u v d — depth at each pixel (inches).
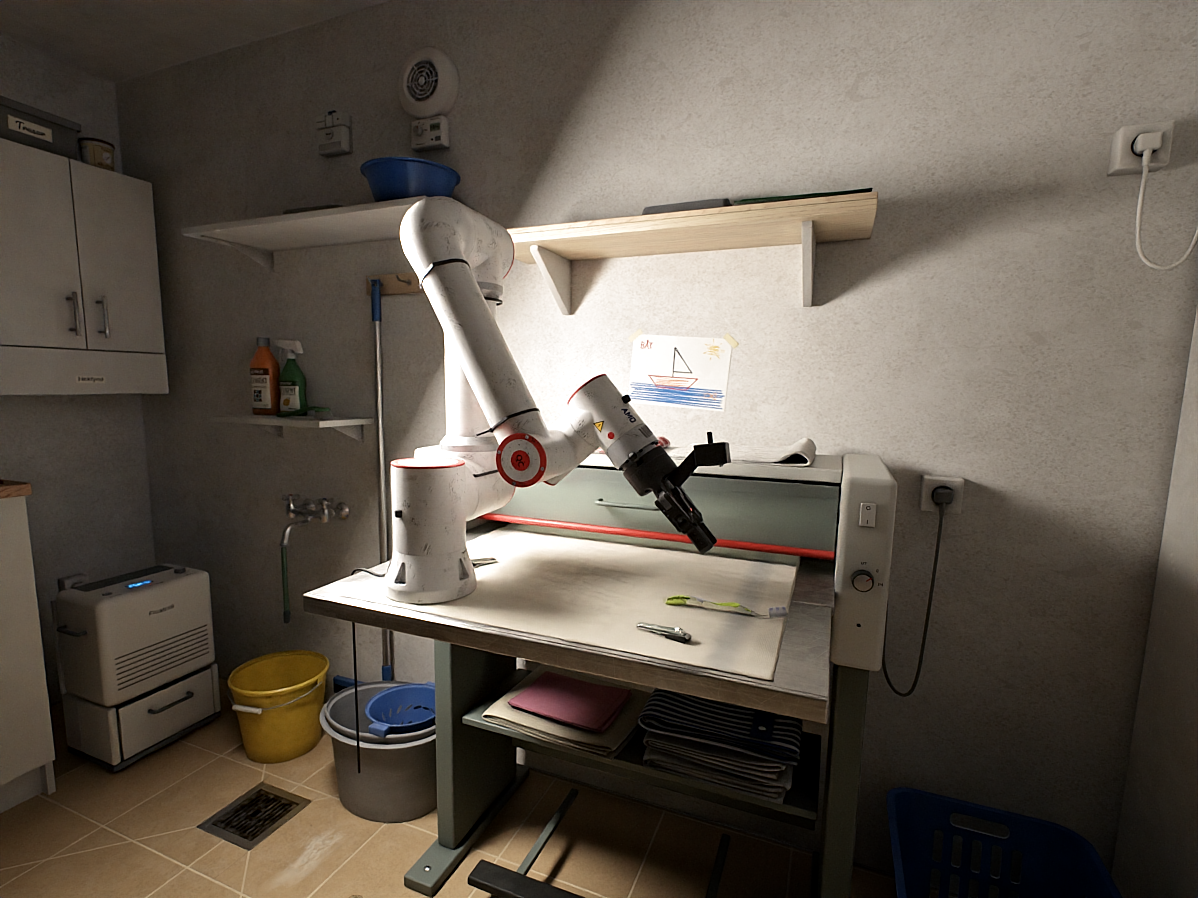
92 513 88.12
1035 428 48.64
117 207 78.97
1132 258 45.03
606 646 30.93
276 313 79.94
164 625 73.89
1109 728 49.09
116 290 79.52
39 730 64.86
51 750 66.01
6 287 69.08
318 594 38.10
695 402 59.26
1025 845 50.01
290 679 80.87
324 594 38.11
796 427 55.85
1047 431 48.35
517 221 64.52
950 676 53.25
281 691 70.57
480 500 40.20
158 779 69.59
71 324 75.14
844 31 50.57
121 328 80.38
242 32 74.04
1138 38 43.44
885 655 55.17
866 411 53.37
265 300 80.44
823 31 51.18
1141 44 43.42
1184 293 44.11
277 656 80.34
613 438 36.09
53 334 73.49
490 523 57.88
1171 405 45.15
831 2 50.69
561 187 62.10
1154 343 45.11
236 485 87.07
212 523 90.17
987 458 50.19
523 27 61.65
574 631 32.78
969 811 51.58
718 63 54.75
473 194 66.22
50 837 60.59
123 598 69.49
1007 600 50.85
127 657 70.18
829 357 54.03
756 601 37.58
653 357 60.39
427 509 36.30
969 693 52.82
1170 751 42.52
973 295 49.22
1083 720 49.73
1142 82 43.64
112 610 68.36
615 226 50.75
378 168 59.14
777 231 49.52
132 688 70.93
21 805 65.08
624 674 29.76
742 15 53.49
